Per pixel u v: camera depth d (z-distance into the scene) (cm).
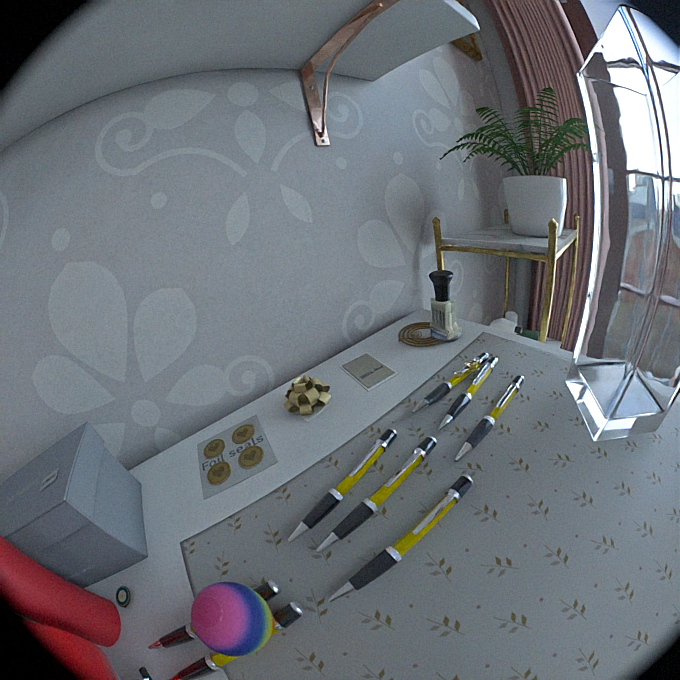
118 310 20.5
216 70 16.2
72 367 17.4
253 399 35.2
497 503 14.9
